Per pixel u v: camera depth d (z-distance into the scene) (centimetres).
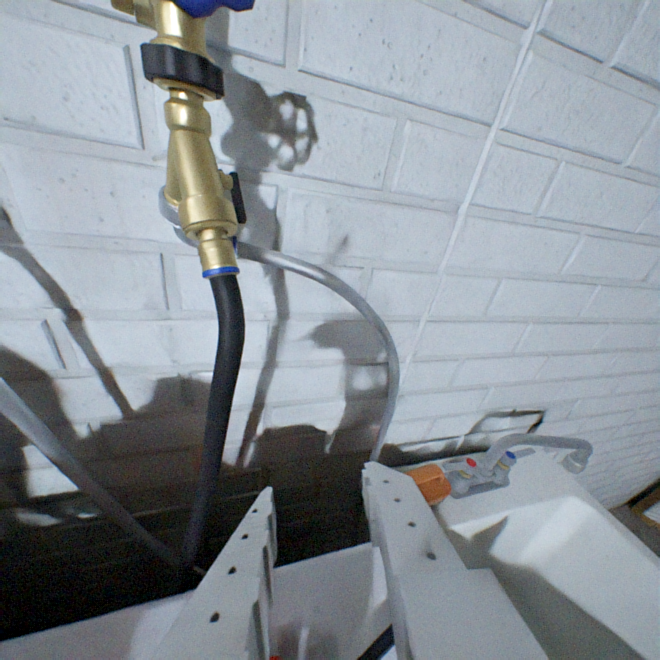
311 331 35.8
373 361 42.4
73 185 22.2
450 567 5.8
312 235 29.4
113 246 25.5
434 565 5.9
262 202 26.5
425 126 26.9
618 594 50.2
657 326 59.3
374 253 32.5
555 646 58.4
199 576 44.9
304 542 68.0
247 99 22.3
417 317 40.1
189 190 15.0
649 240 44.9
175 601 25.2
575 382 62.5
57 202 22.5
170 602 25.1
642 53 28.7
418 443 58.4
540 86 27.7
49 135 20.7
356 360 41.3
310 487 55.6
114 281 26.6
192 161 14.8
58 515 40.8
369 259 33.2
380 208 29.9
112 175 22.5
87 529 44.2
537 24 25.2
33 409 31.2
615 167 35.8
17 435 32.3
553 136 30.8
